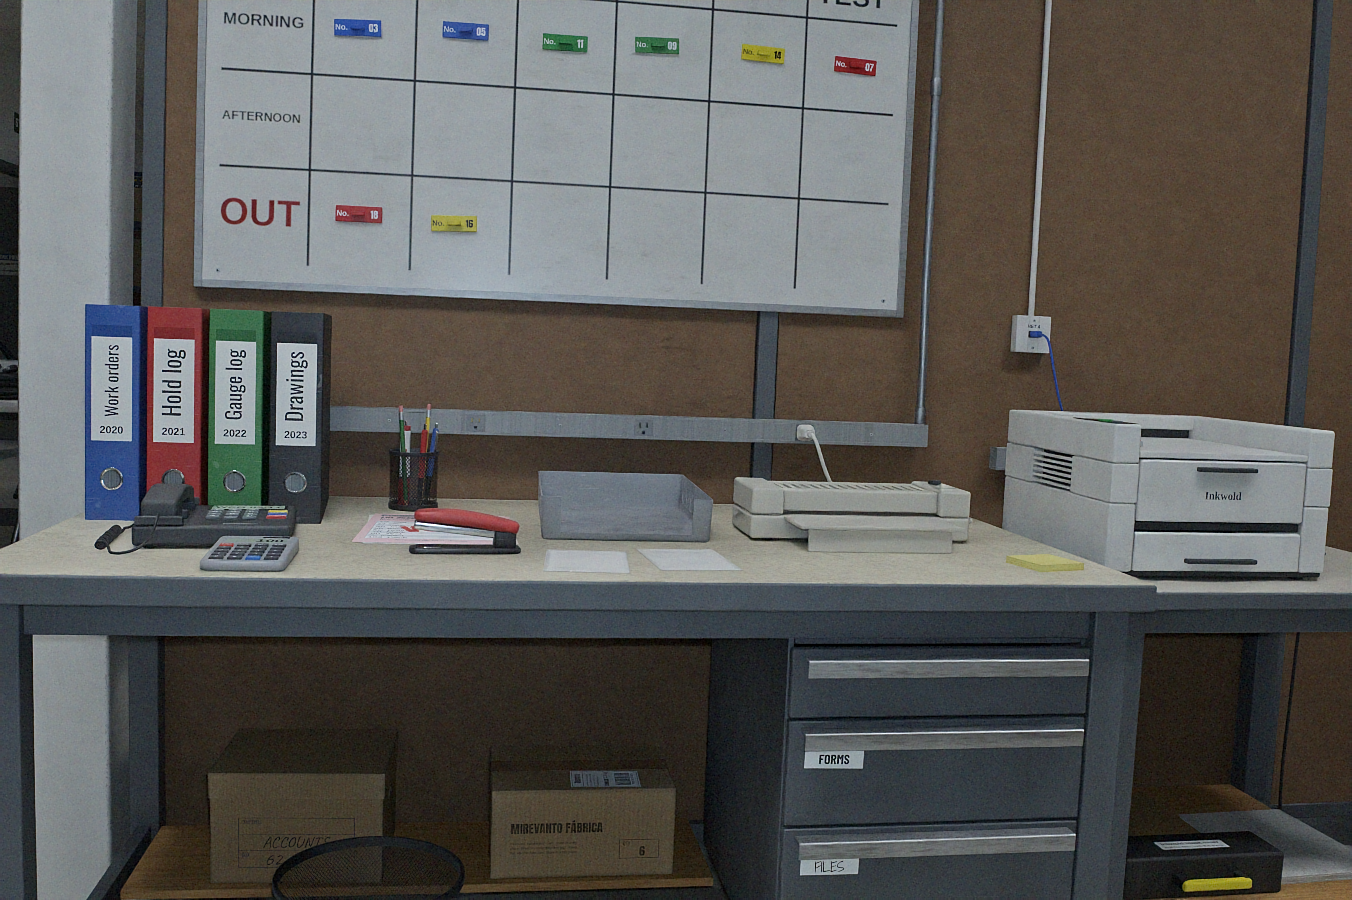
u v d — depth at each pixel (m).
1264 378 2.449
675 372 2.259
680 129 2.209
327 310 2.152
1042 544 1.933
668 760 2.322
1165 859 1.919
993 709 1.630
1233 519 1.878
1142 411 2.413
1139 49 2.346
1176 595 1.786
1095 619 1.640
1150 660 2.464
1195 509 1.866
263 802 1.900
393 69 2.122
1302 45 2.400
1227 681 2.496
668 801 1.999
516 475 2.230
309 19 2.092
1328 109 2.421
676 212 2.221
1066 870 1.669
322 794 1.906
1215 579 1.902
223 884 1.899
